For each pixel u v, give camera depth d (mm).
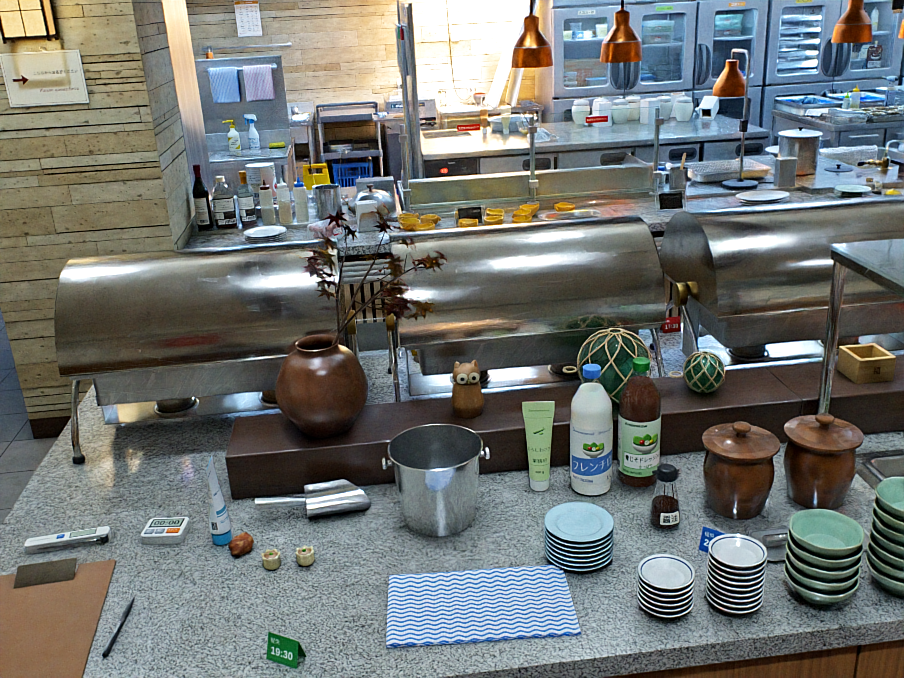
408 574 1502
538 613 1394
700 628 1350
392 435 1779
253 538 1636
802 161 4532
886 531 1353
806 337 2073
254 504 1747
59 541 1628
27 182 3538
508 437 1788
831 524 1400
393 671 1296
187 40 4425
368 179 4641
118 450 1989
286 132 6360
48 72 3395
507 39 8045
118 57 3410
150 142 3538
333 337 1785
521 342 1988
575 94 7634
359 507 1716
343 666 1311
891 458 1785
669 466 1577
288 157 6042
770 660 1359
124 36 3384
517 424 1798
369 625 1394
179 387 1931
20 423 4100
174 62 4050
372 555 1568
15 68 3376
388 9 7999
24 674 1323
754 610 1383
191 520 1703
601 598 1428
